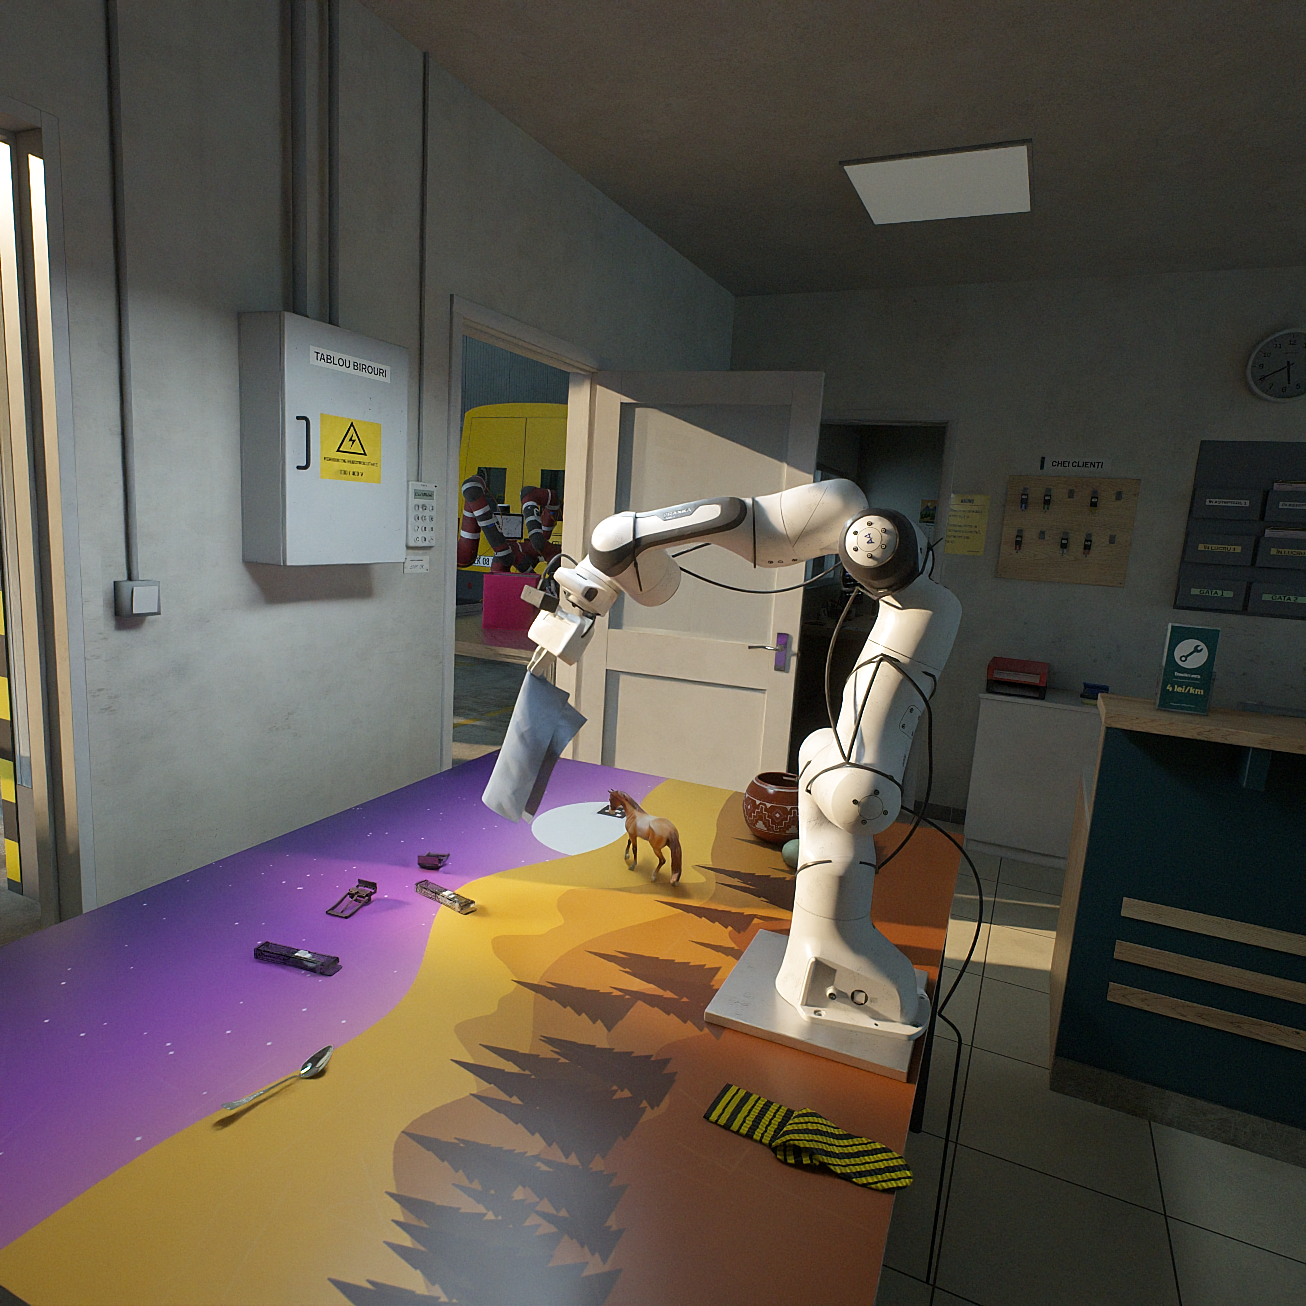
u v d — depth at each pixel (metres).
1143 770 2.133
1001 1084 2.328
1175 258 3.551
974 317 4.097
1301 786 1.996
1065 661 4.112
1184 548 3.842
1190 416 3.774
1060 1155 2.071
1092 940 2.233
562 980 1.279
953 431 4.187
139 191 1.672
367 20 2.123
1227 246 3.375
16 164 1.544
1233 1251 1.818
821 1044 1.133
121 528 1.725
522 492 4.942
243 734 2.059
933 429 7.546
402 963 1.298
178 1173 0.873
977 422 4.149
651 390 3.287
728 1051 1.133
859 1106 1.041
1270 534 3.693
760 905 1.574
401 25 2.184
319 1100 0.992
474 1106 0.998
